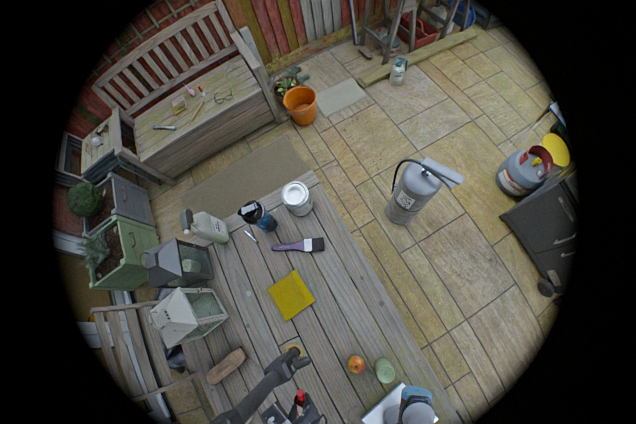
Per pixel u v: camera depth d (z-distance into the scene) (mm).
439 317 1444
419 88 2003
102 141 1614
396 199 1356
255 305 923
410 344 798
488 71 1966
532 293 1374
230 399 822
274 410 428
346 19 2124
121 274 1457
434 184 1091
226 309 934
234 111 1757
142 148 1689
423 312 1466
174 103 1751
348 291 889
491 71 1962
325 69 2232
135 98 1688
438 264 1543
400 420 579
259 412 794
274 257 972
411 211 1347
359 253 926
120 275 1460
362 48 2194
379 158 1849
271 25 1867
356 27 2248
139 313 1751
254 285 949
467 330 1386
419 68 2083
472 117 1841
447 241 1579
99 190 1562
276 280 942
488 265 1485
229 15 1636
